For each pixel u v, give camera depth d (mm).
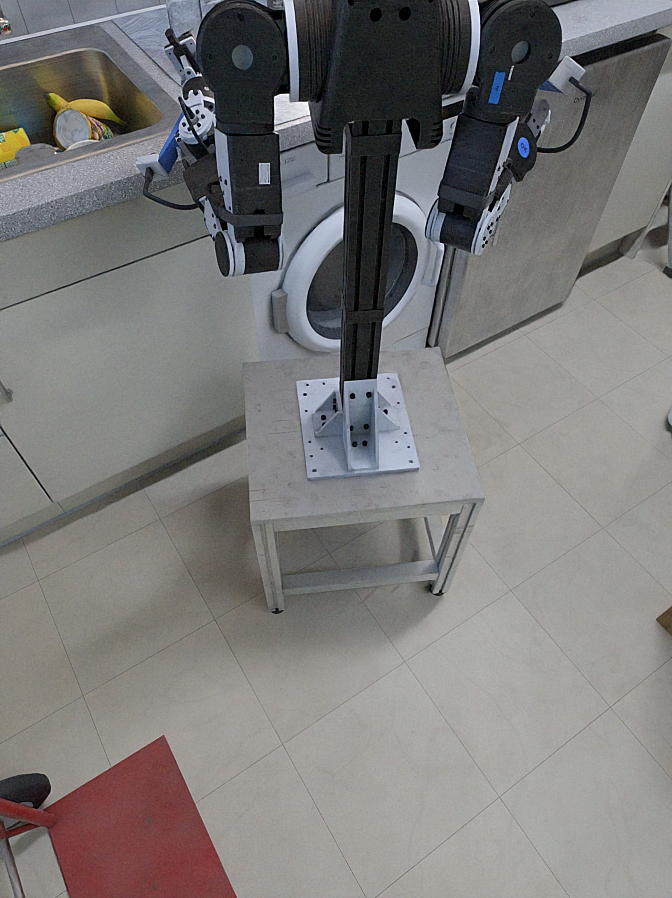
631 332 2114
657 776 1325
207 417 1623
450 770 1329
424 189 1516
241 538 1648
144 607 1536
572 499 1726
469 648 1482
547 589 1570
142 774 1315
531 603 1548
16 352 1179
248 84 673
